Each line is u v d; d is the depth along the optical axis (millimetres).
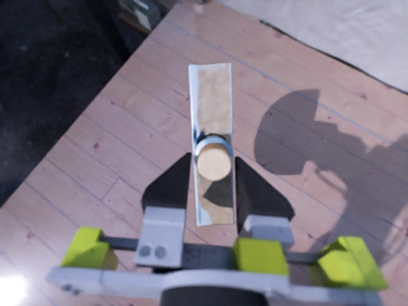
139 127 420
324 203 366
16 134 1418
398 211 357
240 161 153
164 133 414
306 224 359
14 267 365
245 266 85
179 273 86
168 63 454
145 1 949
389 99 408
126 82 448
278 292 83
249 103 421
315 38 427
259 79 434
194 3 493
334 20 377
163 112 426
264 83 431
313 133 399
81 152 412
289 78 431
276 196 118
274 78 432
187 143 406
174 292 83
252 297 80
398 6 313
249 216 109
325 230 355
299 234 355
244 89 430
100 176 398
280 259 88
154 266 96
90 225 376
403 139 387
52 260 365
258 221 107
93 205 385
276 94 423
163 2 1050
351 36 386
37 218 384
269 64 441
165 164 398
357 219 357
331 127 400
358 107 407
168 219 104
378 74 413
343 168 379
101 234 114
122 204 383
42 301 349
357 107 408
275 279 82
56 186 398
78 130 425
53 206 388
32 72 1532
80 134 422
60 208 387
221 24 474
